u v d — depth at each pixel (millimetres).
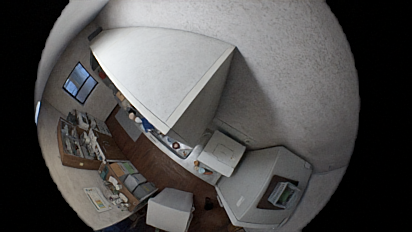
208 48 298
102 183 870
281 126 450
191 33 354
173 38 340
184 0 243
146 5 315
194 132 444
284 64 235
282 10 115
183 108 208
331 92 120
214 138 994
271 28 182
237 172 935
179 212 870
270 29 187
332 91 114
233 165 857
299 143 412
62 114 810
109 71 288
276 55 236
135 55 308
